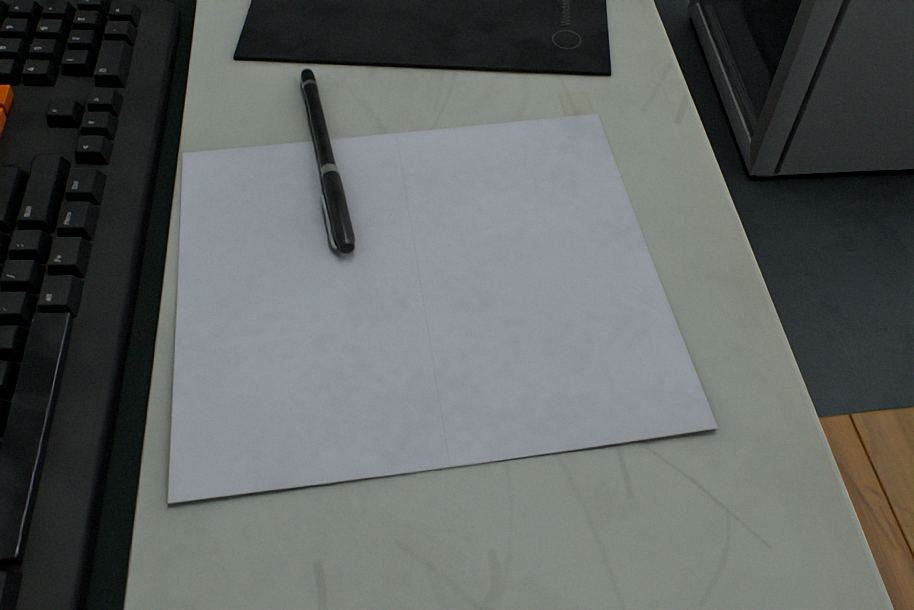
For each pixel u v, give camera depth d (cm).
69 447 37.1
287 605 34.5
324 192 46.6
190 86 52.9
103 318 41.3
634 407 39.8
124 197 45.9
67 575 34.2
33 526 34.9
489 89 53.0
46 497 35.7
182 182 48.0
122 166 47.0
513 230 46.1
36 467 35.6
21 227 43.5
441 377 40.7
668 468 38.2
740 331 42.6
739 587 35.1
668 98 52.7
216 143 50.0
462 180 48.3
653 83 53.5
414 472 38.0
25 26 52.1
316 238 45.7
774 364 41.5
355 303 43.2
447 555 35.8
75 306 41.1
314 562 35.6
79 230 43.4
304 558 35.7
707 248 45.7
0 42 51.0
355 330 42.2
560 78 53.7
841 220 149.4
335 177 46.8
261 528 36.4
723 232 46.4
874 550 67.8
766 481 37.9
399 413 39.6
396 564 35.6
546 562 35.7
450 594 34.9
